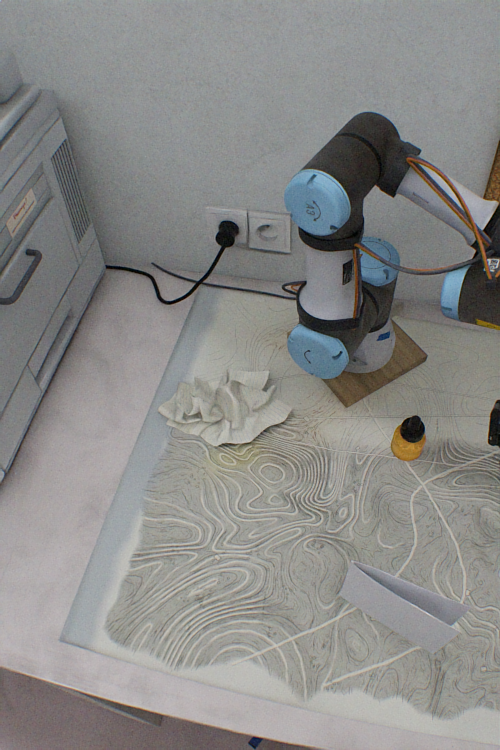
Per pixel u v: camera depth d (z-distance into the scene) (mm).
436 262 1030
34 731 1506
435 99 790
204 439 945
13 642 765
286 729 690
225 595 797
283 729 690
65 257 984
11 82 780
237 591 800
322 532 845
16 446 929
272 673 732
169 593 802
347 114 843
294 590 797
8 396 872
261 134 903
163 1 756
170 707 711
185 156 967
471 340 1039
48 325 978
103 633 771
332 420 956
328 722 692
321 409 969
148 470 917
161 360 1044
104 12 784
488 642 736
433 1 680
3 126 756
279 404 970
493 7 665
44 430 968
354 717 693
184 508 877
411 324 1067
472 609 765
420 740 671
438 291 1084
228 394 935
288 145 909
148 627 774
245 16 753
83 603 796
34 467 928
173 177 1008
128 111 916
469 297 606
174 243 1136
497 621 752
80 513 878
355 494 877
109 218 1118
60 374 1036
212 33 783
